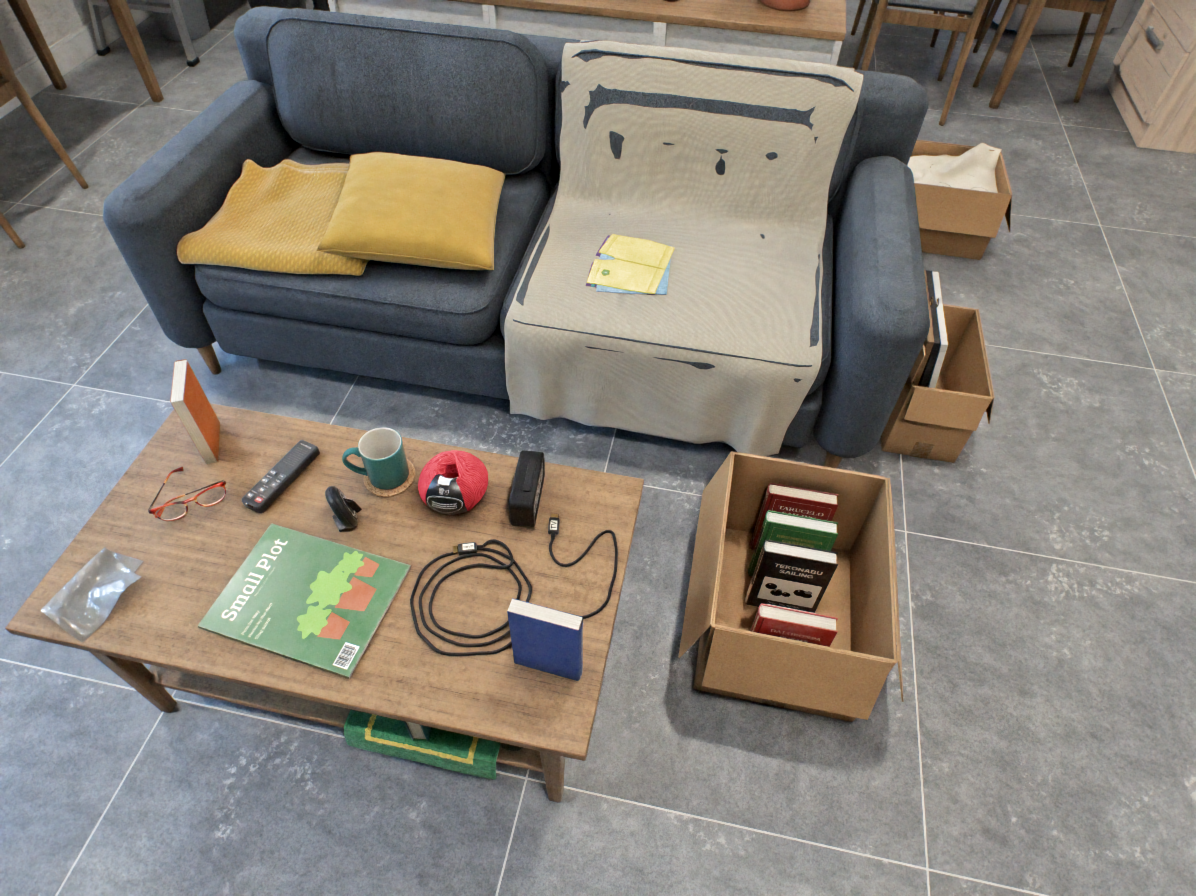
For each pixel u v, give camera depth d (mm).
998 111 3493
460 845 1500
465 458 1435
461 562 1391
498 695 1233
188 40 3593
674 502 2043
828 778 1593
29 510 1990
